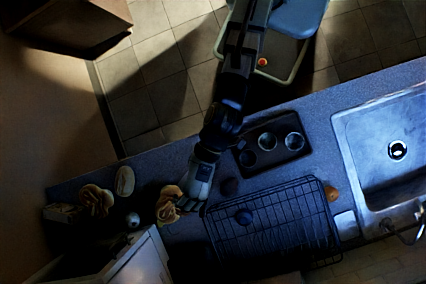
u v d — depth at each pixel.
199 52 2.000
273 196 1.146
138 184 1.220
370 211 1.096
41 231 1.189
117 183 1.173
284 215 1.125
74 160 1.587
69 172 1.514
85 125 1.794
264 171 1.117
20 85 1.324
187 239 1.219
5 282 0.914
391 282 0.834
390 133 1.211
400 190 1.173
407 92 1.021
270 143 1.109
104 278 0.800
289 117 1.095
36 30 1.418
